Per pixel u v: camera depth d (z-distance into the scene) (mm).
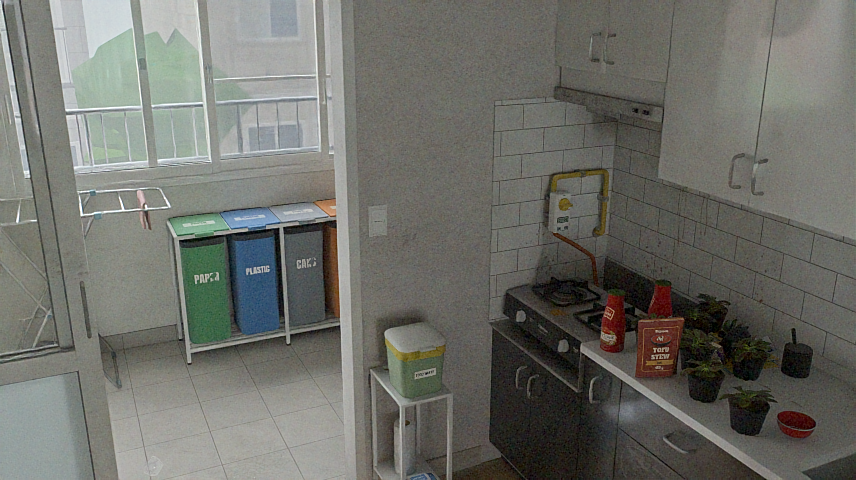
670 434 2283
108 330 4441
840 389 2335
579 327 2838
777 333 2599
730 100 2243
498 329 3161
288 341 4547
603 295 3134
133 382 4126
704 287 2881
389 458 3212
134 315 4482
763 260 2613
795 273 2501
